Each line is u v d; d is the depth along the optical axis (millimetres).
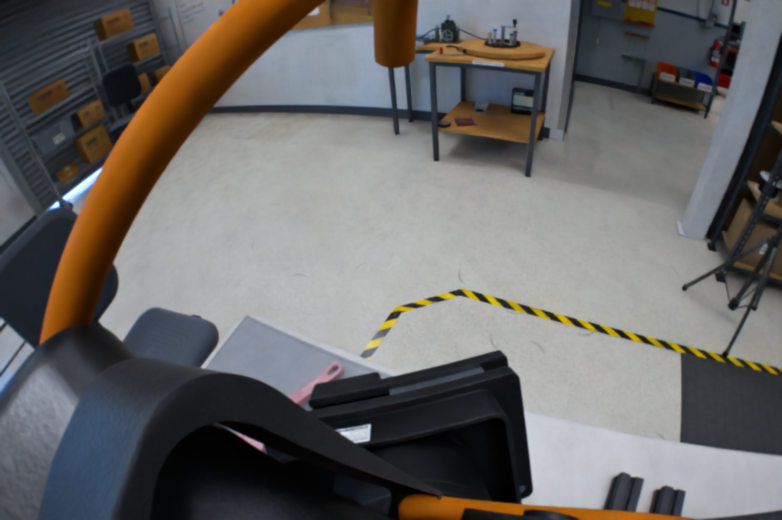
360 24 2807
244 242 2062
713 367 1330
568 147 2858
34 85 2060
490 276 1811
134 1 2826
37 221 638
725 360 1347
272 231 2130
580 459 495
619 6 3461
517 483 121
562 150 2814
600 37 3866
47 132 2150
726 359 1351
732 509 383
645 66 3910
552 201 2278
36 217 2494
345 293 1749
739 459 442
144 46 2933
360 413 125
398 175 2549
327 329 1590
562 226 2090
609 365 1408
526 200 2288
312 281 1811
